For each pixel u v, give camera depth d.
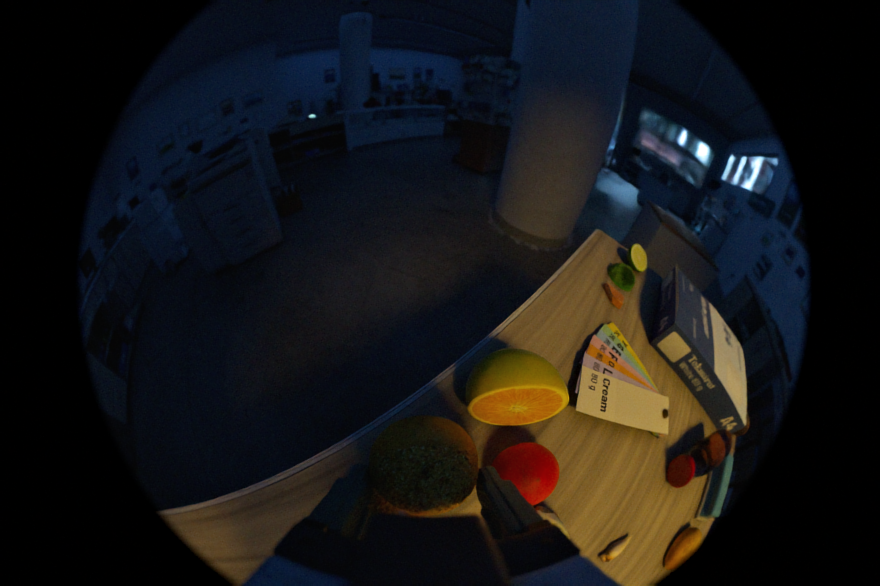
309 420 0.798
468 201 2.355
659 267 1.145
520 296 1.444
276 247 1.644
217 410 0.654
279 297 1.277
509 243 1.854
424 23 3.307
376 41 4.880
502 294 1.445
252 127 3.528
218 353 0.895
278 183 1.903
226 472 0.429
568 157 1.224
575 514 0.094
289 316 1.187
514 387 0.120
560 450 0.144
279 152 3.266
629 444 0.134
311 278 1.422
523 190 1.603
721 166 2.161
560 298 0.273
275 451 0.638
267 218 1.423
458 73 8.501
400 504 0.078
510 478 0.103
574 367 0.204
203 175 0.756
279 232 1.586
